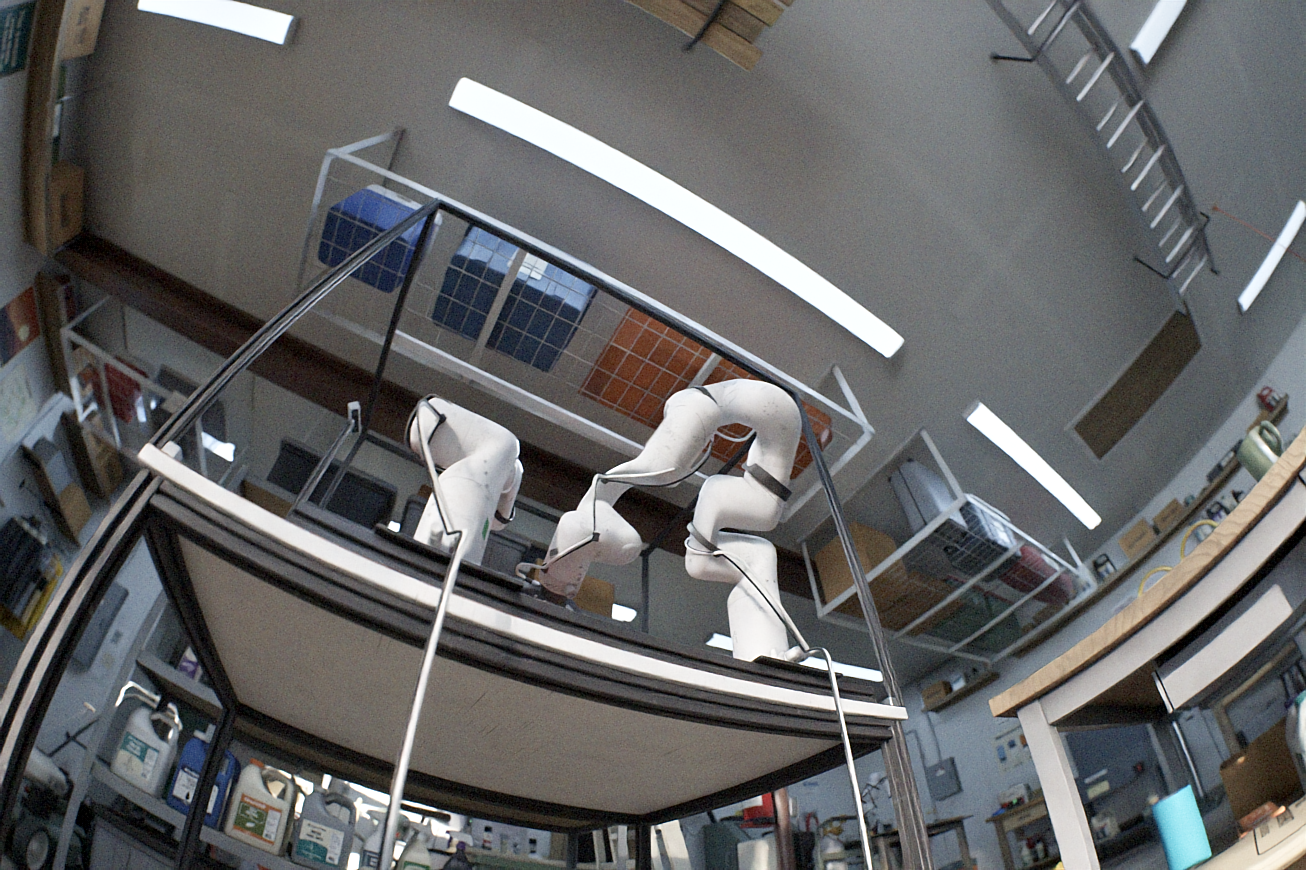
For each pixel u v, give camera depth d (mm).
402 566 497
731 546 921
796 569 3555
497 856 2604
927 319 2444
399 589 465
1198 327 2334
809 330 2496
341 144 1815
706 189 2063
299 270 1579
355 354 2510
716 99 1816
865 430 2179
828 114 1838
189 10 1153
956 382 2690
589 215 2127
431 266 2235
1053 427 2913
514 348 1875
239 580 473
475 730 720
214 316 2187
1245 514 446
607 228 2167
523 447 2874
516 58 1676
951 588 3184
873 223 2140
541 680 516
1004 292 2324
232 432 2822
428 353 1415
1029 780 3433
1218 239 1919
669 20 1378
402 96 1722
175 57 1319
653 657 598
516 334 1839
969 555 2743
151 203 1776
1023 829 3136
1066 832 511
